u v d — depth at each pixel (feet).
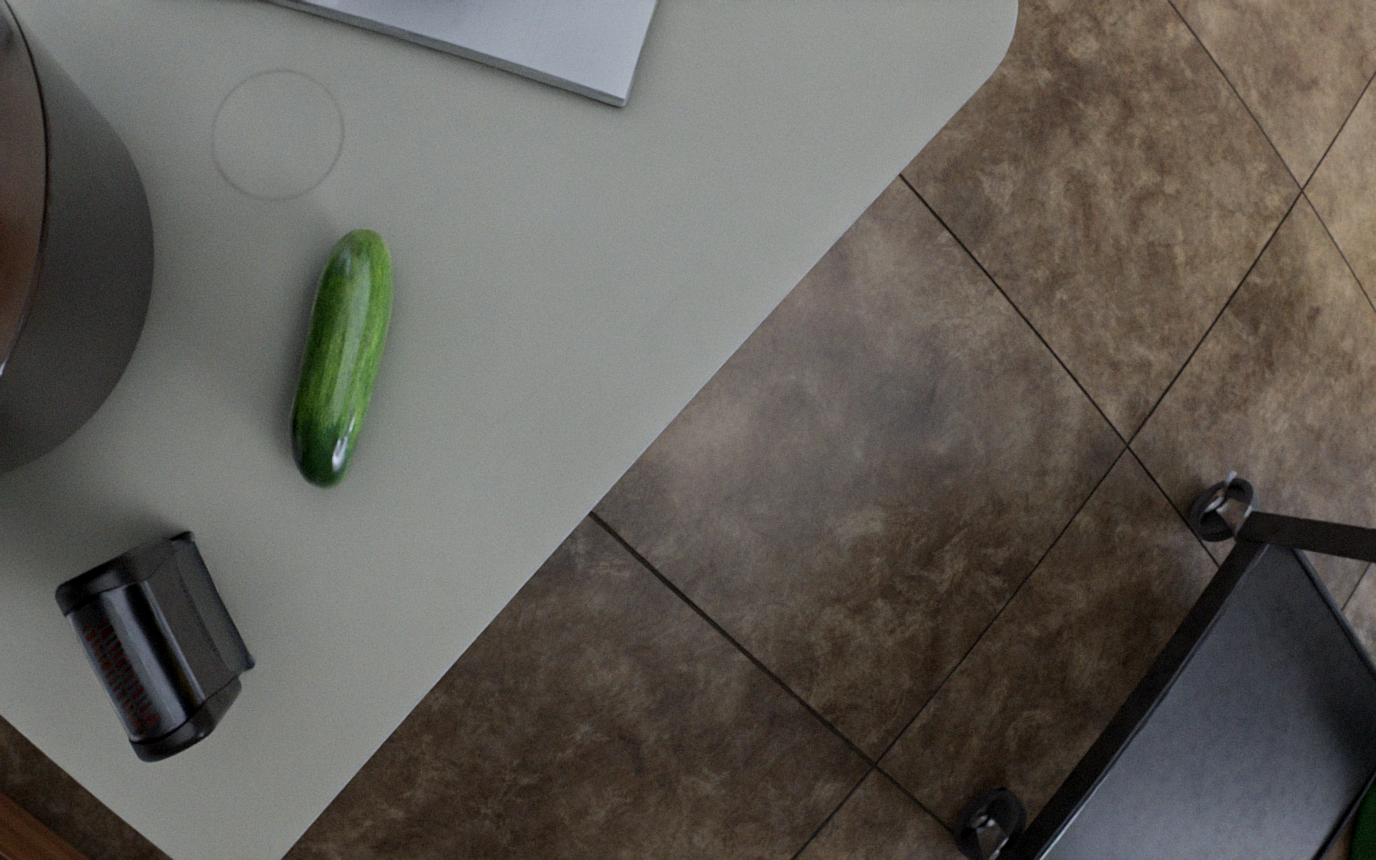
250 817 1.160
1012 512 4.303
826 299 3.987
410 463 1.195
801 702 4.085
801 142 1.309
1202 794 3.979
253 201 1.118
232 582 1.141
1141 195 4.413
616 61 1.199
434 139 1.175
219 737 1.145
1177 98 4.453
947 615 4.243
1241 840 4.088
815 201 1.320
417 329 1.186
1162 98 4.426
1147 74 4.393
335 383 1.071
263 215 1.122
